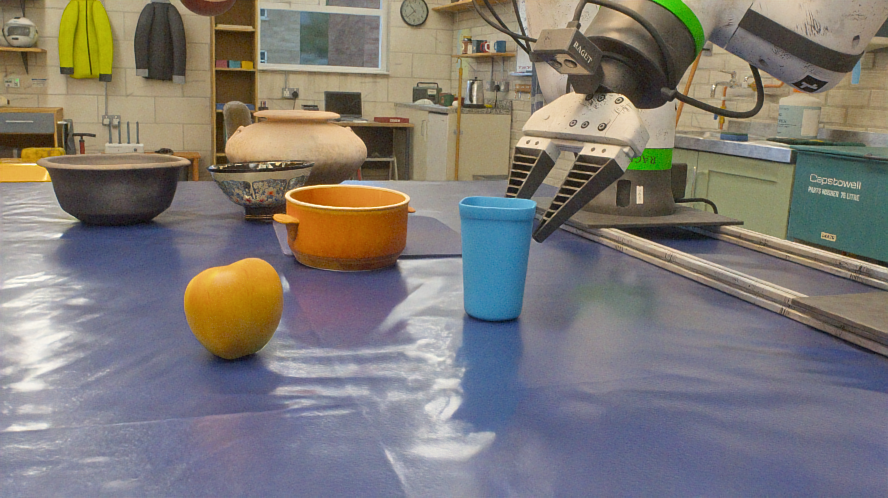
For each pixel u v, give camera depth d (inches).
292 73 273.91
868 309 26.06
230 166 45.81
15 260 32.85
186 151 267.13
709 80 159.02
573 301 29.80
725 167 121.06
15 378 20.14
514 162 29.46
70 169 38.69
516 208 27.86
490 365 22.59
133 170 39.67
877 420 19.51
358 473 16.02
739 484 16.07
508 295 26.40
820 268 36.75
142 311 26.43
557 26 49.19
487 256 26.05
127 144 250.28
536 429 18.43
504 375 21.84
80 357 21.88
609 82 27.91
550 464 16.71
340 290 30.12
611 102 27.56
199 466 16.01
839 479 16.37
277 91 273.38
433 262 35.50
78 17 243.99
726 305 30.01
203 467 15.98
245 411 18.79
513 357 23.34
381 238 33.02
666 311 28.88
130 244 36.86
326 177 51.33
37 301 27.07
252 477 15.66
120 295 28.24
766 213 113.63
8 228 39.54
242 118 181.89
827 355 24.47
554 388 21.02
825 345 25.48
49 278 30.18
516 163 29.34
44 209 45.47
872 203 94.17
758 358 23.99
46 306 26.53
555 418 19.09
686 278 34.23
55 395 19.20
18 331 23.83
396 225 33.53
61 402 18.81
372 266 33.46
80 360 21.65
